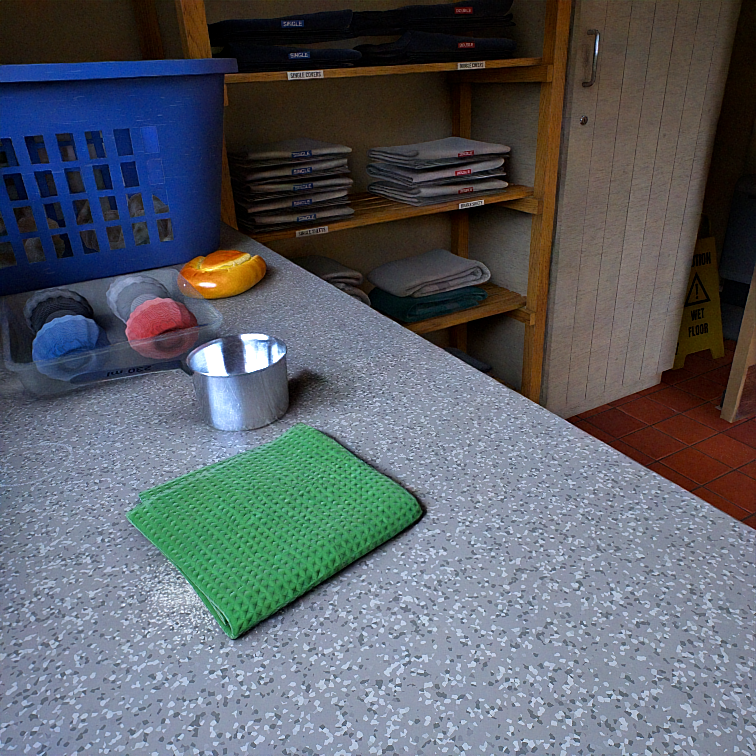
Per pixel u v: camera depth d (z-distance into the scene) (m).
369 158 1.847
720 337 2.615
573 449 0.450
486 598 0.329
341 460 0.425
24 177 0.782
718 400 2.318
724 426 2.159
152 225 0.891
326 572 0.340
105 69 0.756
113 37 1.534
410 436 0.476
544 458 0.441
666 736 0.260
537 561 0.352
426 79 1.973
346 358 0.609
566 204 1.816
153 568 0.361
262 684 0.290
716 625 0.308
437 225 2.195
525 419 0.490
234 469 0.425
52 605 0.340
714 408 2.270
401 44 1.546
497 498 0.404
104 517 0.405
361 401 0.529
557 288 1.925
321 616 0.323
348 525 0.366
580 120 1.726
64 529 0.397
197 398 0.502
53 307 0.648
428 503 0.402
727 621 0.310
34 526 0.401
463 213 2.156
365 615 0.323
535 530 0.375
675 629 0.307
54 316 0.645
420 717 0.271
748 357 2.053
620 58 1.716
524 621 0.315
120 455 0.471
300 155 1.474
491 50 1.637
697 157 2.016
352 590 0.338
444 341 2.407
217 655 0.305
